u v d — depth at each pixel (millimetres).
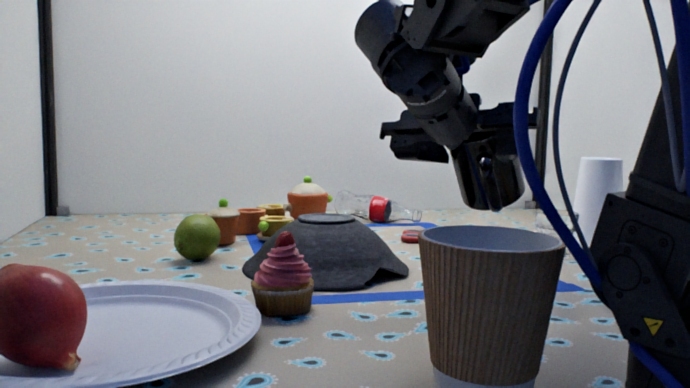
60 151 1133
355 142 1280
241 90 1206
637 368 356
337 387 416
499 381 385
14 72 939
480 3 438
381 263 704
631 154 1110
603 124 1186
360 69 1264
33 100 1047
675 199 324
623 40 1129
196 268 748
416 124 625
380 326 546
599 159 916
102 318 549
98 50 1129
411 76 516
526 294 373
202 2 1166
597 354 489
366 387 417
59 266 741
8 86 909
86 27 1119
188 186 1201
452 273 381
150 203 1186
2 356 456
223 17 1180
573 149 1282
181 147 1189
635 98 1099
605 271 354
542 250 371
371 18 548
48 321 415
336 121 1264
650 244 340
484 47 515
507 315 373
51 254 806
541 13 1357
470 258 370
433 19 469
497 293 370
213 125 1200
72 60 1119
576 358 479
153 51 1154
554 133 313
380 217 1122
